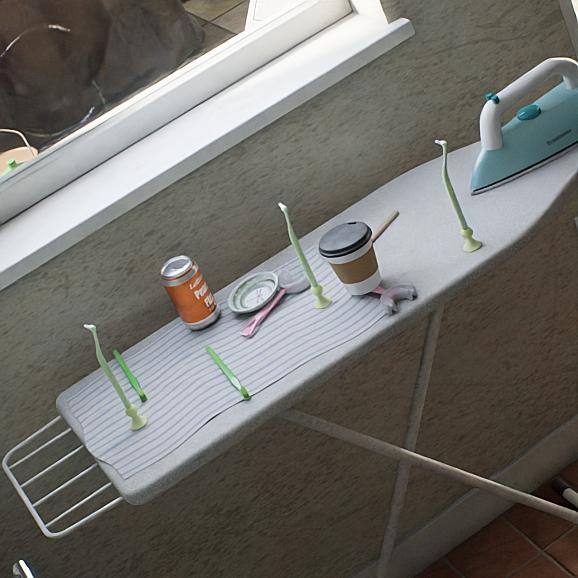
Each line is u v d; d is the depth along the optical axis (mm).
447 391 2918
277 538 2851
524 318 2943
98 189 2469
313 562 2915
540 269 2918
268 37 2611
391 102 2622
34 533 2596
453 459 2989
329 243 2292
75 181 2532
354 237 2277
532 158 2445
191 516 2739
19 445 2408
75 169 2531
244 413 2206
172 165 2436
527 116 2439
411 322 2268
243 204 2557
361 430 2852
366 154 2636
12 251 2402
